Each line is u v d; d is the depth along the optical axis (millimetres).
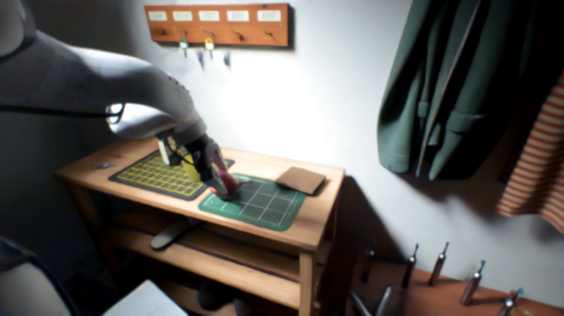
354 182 833
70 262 1295
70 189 824
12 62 264
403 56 540
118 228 946
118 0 829
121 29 876
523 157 573
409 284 827
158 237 884
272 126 844
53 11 943
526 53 465
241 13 696
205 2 735
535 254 736
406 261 904
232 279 763
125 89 349
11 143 1015
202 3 739
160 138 538
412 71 615
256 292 730
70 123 1195
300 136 825
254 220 603
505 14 443
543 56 541
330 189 709
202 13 733
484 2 476
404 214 823
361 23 627
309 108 772
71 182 777
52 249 1210
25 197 1084
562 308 757
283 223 594
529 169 574
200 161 561
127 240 896
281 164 825
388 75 658
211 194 690
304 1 648
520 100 588
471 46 504
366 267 803
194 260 822
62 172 795
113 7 847
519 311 751
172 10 761
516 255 757
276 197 677
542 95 570
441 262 772
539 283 771
